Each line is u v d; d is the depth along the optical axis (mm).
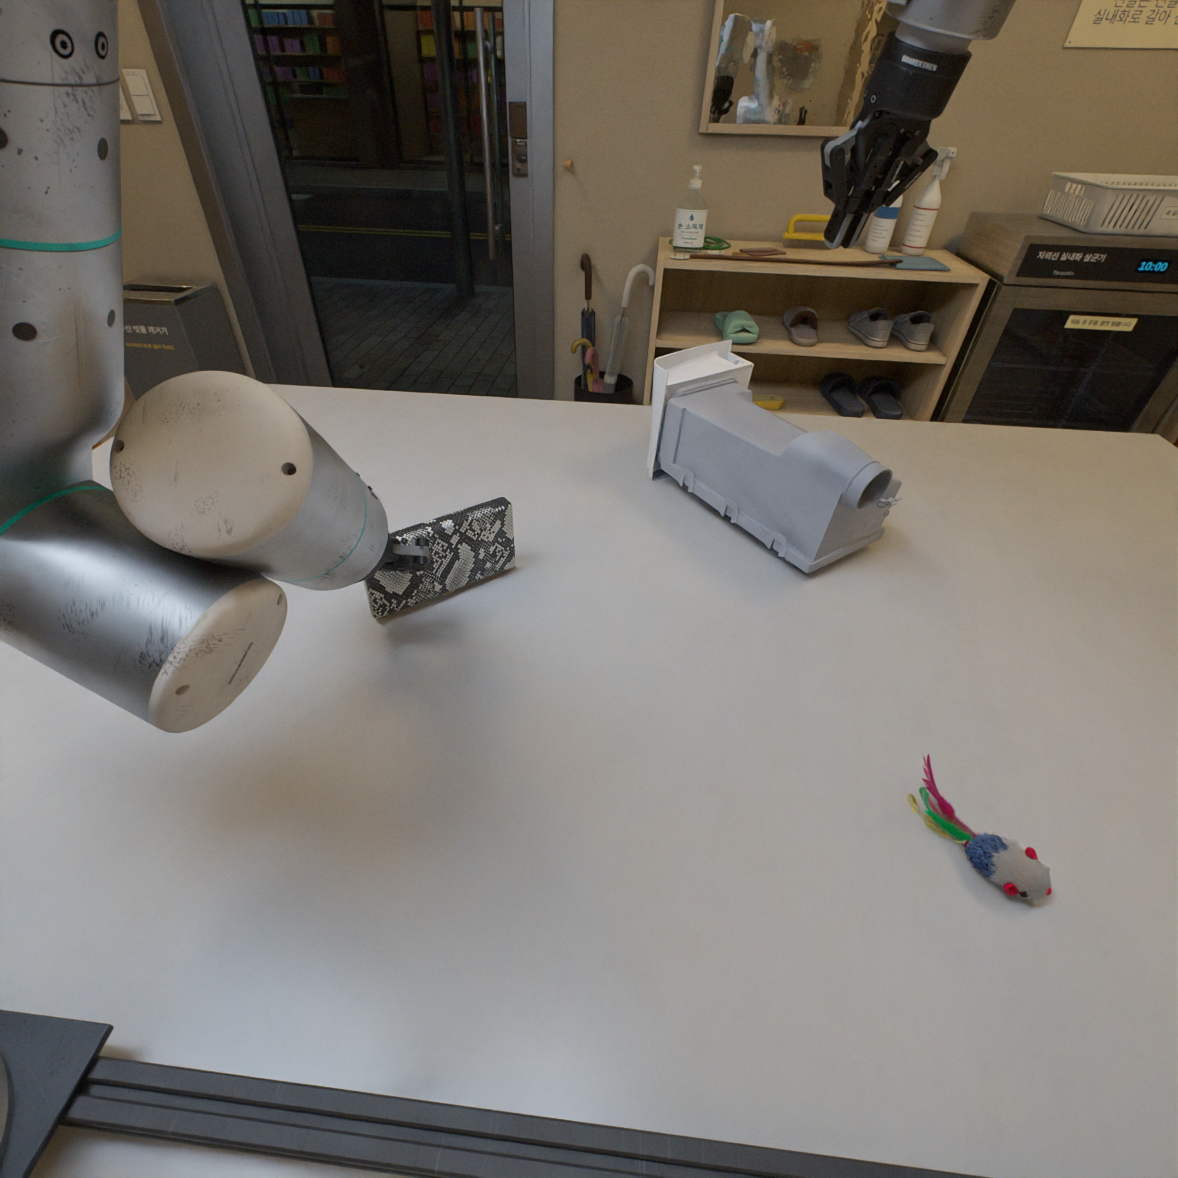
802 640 700
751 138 1696
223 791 539
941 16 492
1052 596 769
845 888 483
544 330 2089
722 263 1596
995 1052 401
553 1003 419
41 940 443
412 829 514
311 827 514
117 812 521
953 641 703
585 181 1811
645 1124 370
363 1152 336
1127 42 1481
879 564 815
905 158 599
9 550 304
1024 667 673
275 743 579
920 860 501
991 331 1581
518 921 459
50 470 311
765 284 1901
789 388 2026
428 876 484
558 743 584
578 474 990
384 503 912
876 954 446
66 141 222
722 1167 335
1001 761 577
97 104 227
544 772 559
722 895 477
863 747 587
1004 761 577
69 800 529
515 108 1863
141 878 479
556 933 453
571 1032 406
